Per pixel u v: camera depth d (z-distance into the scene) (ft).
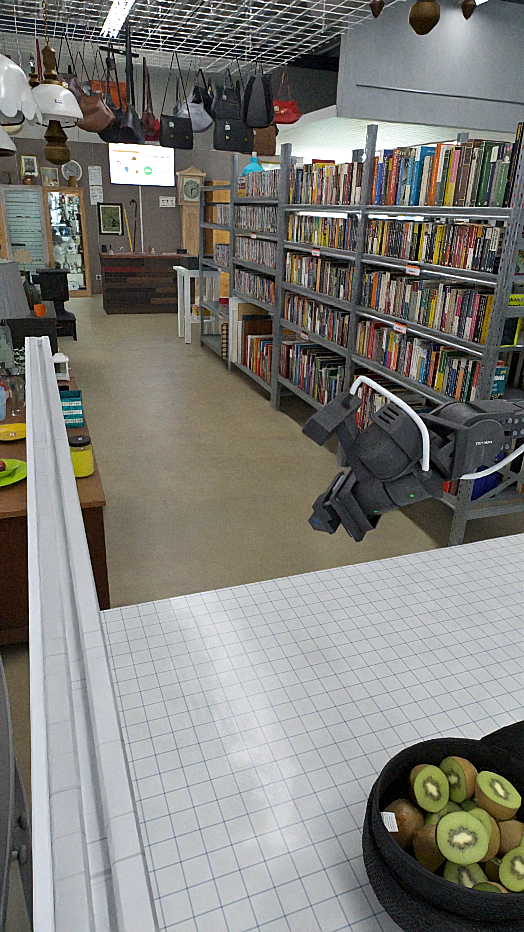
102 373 19.190
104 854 0.681
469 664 3.588
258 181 15.856
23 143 31.597
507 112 22.031
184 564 9.142
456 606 4.115
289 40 33.220
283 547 9.700
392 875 2.181
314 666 3.527
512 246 7.519
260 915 2.275
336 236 12.062
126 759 0.777
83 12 28.434
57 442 1.779
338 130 24.064
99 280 35.453
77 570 1.165
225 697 3.280
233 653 3.606
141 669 3.456
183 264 23.184
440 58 20.473
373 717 3.186
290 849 2.514
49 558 1.201
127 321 27.790
